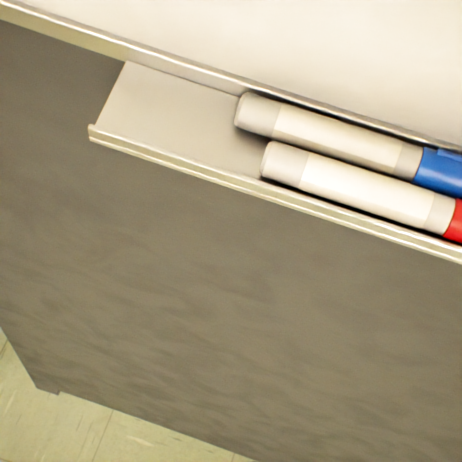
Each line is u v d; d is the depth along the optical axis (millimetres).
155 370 991
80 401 1363
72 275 767
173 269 665
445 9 302
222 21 348
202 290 687
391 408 805
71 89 464
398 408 797
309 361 761
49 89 472
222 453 1345
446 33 312
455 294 534
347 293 591
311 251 548
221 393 984
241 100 365
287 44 347
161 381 1032
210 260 622
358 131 362
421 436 855
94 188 574
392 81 346
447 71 330
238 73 377
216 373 910
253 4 332
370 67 343
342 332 665
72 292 816
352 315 625
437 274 517
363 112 372
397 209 349
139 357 961
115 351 973
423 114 359
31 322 979
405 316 593
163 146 370
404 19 312
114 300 794
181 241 607
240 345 788
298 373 806
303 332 696
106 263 706
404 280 540
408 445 904
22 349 1131
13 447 1323
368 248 516
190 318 765
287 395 892
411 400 761
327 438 1004
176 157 359
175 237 604
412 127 370
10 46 445
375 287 565
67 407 1357
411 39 321
